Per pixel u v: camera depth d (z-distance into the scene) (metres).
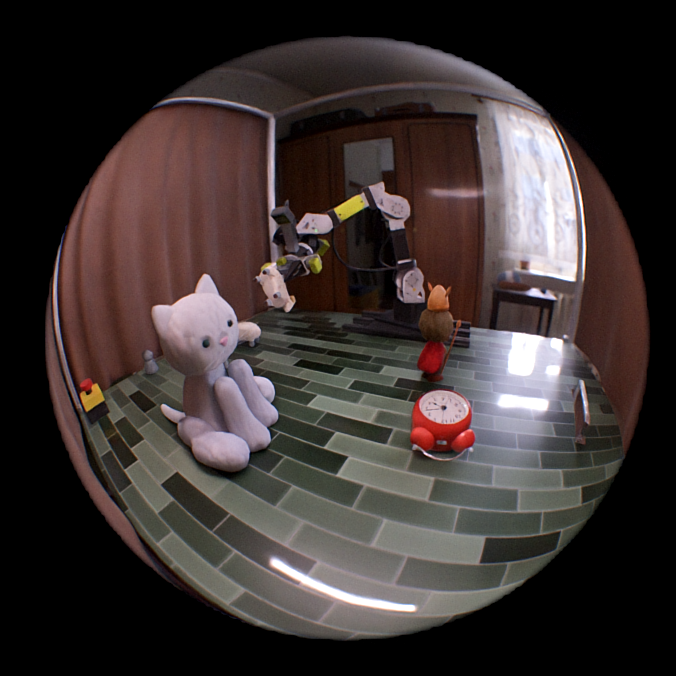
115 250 0.445
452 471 0.296
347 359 0.621
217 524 0.220
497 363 0.562
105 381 0.460
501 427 0.360
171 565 0.134
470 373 0.530
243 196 0.829
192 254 0.710
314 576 0.173
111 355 0.496
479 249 1.484
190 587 0.406
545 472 0.252
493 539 0.186
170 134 0.456
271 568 0.177
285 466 0.320
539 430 0.334
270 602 0.132
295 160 1.788
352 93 0.633
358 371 0.565
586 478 0.201
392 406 0.443
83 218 0.292
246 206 0.865
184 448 0.333
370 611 0.128
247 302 0.945
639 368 0.215
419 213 1.573
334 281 2.028
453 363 0.578
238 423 0.325
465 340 0.649
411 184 1.515
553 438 0.307
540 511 0.196
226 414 0.319
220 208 0.767
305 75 1.452
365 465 0.321
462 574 0.154
